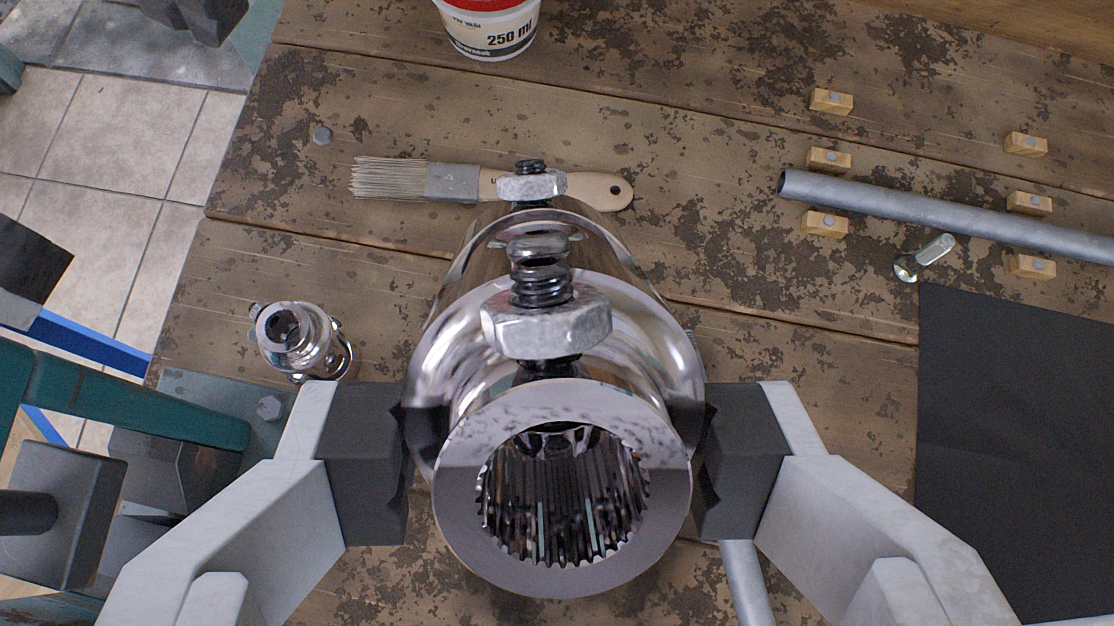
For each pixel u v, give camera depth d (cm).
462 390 7.6
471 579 38.8
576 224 11.2
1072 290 45.4
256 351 42.1
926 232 46.2
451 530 7.1
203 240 44.1
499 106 47.8
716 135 47.7
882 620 6.6
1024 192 46.2
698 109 48.6
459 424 6.7
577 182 45.0
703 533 9.3
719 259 45.0
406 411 8.8
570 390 6.6
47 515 24.4
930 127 48.7
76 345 74.4
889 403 42.7
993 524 40.6
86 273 131.3
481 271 8.9
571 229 10.4
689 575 39.3
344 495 8.3
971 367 43.5
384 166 44.9
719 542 38.7
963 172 47.8
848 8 51.6
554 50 49.3
